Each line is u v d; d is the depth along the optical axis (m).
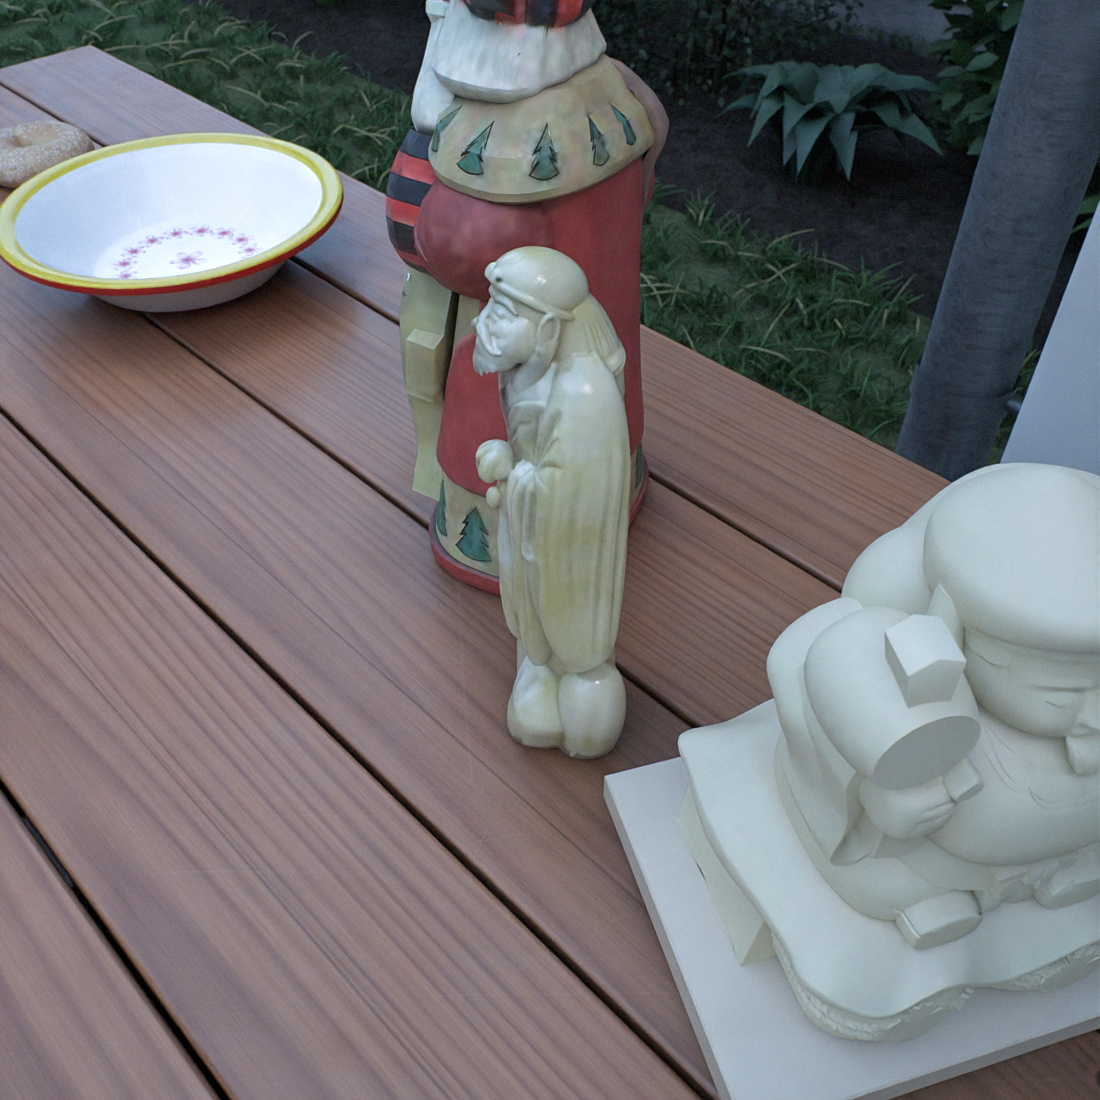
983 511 0.247
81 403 0.597
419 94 0.391
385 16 2.730
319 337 0.645
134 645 0.466
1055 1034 0.333
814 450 0.562
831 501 0.532
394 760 0.421
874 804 0.255
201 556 0.506
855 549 0.507
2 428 0.580
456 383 0.440
